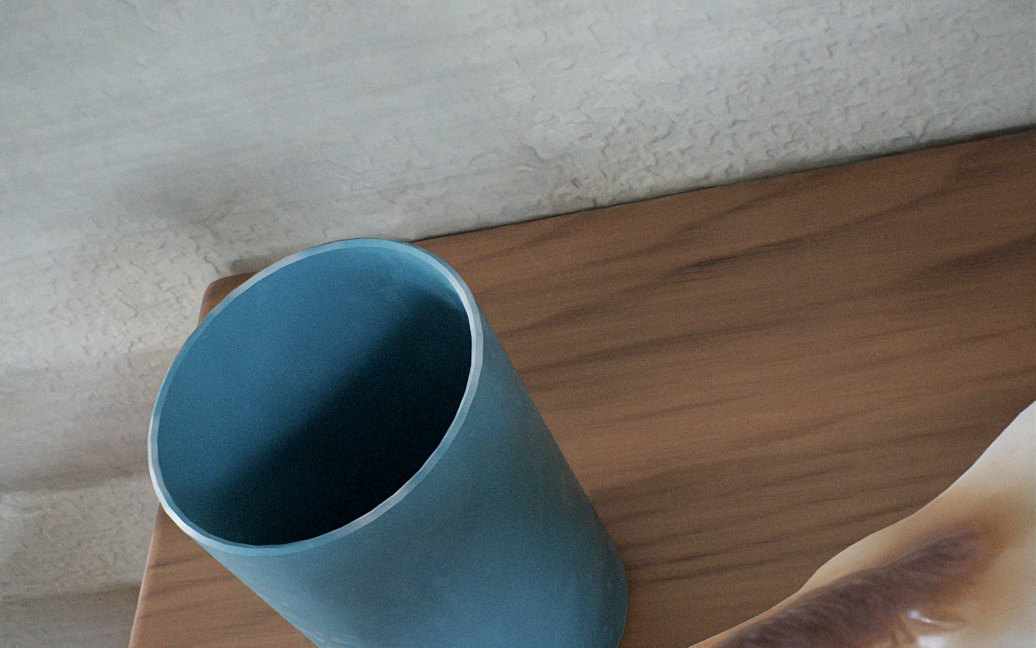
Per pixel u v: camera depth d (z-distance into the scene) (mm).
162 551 568
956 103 538
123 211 606
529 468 451
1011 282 511
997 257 517
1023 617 330
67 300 643
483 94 554
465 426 426
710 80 541
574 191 580
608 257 564
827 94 540
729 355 532
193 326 646
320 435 497
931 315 515
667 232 561
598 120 557
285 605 448
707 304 543
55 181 599
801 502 501
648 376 538
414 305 473
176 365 464
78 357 665
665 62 538
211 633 547
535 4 526
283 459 491
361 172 583
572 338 554
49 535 753
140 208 605
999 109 538
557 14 528
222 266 622
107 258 624
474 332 436
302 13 537
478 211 591
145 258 623
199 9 540
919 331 514
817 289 532
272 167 585
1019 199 523
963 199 530
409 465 514
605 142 563
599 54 538
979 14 513
